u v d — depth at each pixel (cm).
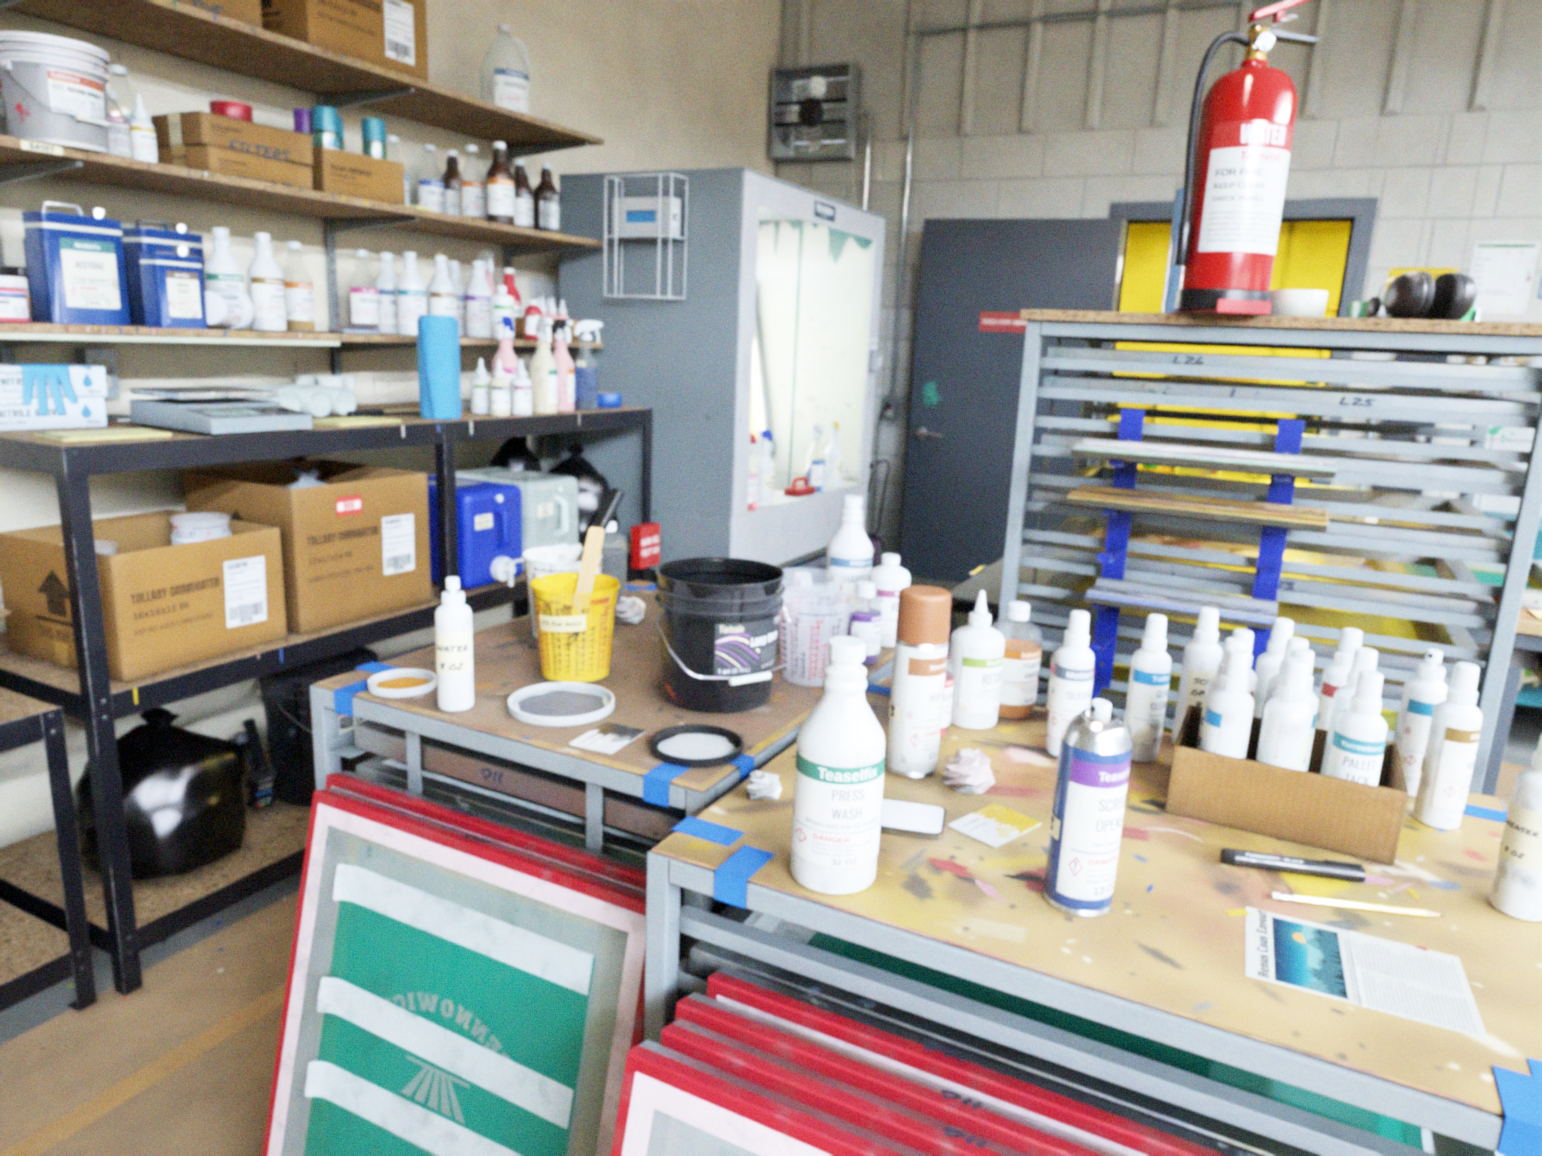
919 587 125.2
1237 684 114.7
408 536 272.8
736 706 144.6
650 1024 109.6
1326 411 172.7
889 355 530.8
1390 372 169.0
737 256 343.4
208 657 227.4
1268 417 232.6
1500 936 96.4
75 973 208.8
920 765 125.4
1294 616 232.9
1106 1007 85.4
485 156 357.2
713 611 140.1
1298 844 113.1
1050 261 476.3
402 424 261.5
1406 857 111.2
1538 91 392.6
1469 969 90.8
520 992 125.5
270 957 231.2
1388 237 422.8
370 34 269.1
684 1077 91.6
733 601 139.6
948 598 122.1
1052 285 478.0
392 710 141.8
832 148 538.1
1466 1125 74.3
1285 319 169.8
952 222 488.9
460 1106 128.7
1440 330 160.3
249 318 251.6
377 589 266.2
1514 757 386.4
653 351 365.3
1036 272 479.5
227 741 255.8
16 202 232.0
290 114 289.0
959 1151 84.4
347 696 145.5
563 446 391.6
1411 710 125.4
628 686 153.9
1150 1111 89.9
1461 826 119.4
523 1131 124.2
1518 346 156.9
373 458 332.2
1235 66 435.0
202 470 262.8
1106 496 177.5
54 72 198.5
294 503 240.8
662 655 147.6
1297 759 112.9
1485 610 169.3
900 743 125.4
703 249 348.8
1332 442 173.1
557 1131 122.1
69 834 203.7
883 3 500.3
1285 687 112.7
